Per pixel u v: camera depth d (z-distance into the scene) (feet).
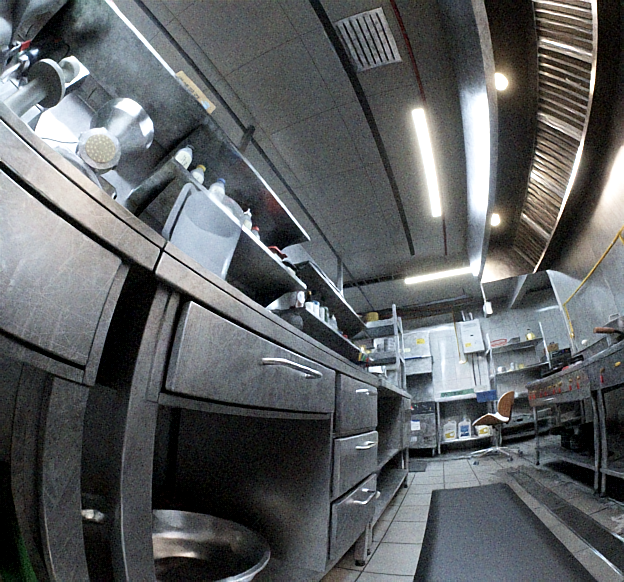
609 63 1.333
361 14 3.133
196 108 2.607
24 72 0.882
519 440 8.925
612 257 3.491
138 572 0.358
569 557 0.794
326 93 4.886
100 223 0.600
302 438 1.971
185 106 2.555
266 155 6.126
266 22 3.326
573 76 2.190
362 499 2.088
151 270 0.777
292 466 1.873
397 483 4.466
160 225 3.028
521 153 5.023
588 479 2.334
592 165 3.297
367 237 9.562
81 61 1.527
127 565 0.346
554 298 11.536
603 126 2.427
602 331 2.347
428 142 5.669
